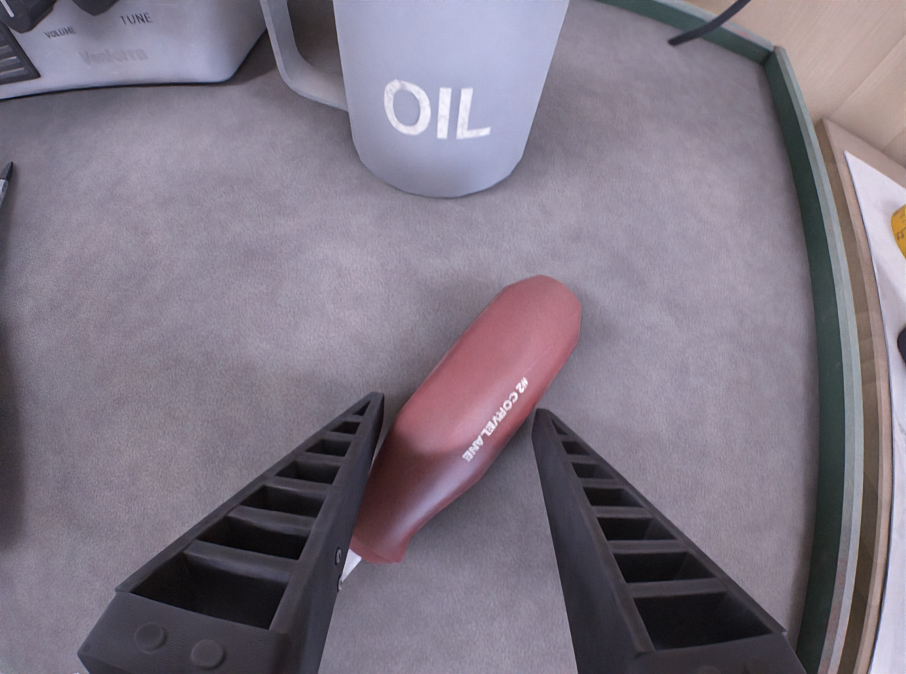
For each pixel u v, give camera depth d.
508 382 0.119
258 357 0.147
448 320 0.158
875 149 0.288
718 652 0.051
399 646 0.123
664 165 0.193
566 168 0.185
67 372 0.137
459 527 0.136
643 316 0.166
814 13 0.220
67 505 0.122
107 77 0.170
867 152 0.283
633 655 0.053
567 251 0.171
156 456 0.133
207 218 0.162
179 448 0.135
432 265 0.164
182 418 0.138
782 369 0.165
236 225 0.162
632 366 0.159
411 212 0.170
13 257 0.148
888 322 0.222
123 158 0.169
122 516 0.125
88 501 0.124
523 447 0.146
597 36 0.222
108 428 0.133
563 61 0.210
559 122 0.194
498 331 0.125
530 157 0.185
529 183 0.180
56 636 0.106
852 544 0.127
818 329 0.173
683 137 0.201
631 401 0.155
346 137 0.180
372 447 0.121
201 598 0.065
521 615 0.129
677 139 0.200
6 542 0.113
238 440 0.138
